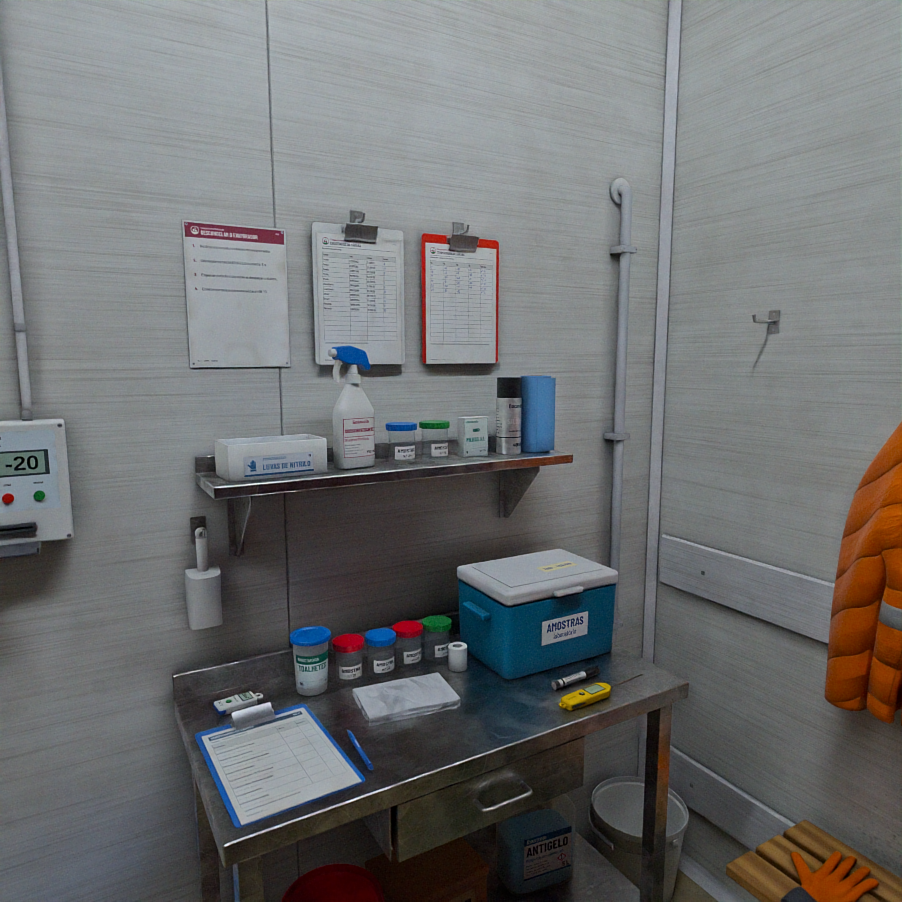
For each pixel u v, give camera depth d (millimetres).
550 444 1757
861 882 1525
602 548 2104
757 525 1869
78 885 1443
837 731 1712
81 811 1429
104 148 1304
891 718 1449
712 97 1896
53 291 1290
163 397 1411
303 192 1506
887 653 1430
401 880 1581
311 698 1479
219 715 1404
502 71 1722
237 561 1531
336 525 1643
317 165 1514
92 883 1457
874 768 1637
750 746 1941
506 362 1837
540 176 1819
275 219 1484
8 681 1331
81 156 1286
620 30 1895
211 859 1498
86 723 1413
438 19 1617
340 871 1526
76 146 1280
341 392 1608
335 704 1453
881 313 1548
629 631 2211
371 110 1561
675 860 1995
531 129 1787
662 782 1584
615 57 1898
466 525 1835
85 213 1301
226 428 1484
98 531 1380
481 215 1742
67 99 1264
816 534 1722
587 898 1678
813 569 1736
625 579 2172
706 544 2025
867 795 1657
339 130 1530
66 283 1299
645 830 1620
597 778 2219
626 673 1593
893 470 1442
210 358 1445
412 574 1768
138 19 1306
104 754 1438
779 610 1809
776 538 1821
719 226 1906
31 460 1244
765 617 1848
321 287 1532
